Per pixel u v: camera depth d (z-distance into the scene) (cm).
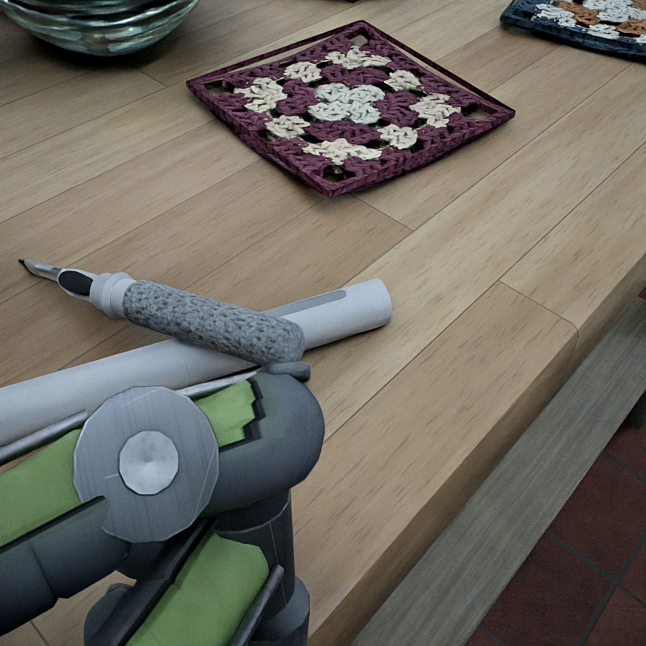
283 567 10.8
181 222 28.5
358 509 19.6
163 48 39.6
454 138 32.1
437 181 31.2
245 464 9.2
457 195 30.5
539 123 35.1
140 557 13.6
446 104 35.0
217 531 10.2
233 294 25.6
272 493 9.7
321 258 27.2
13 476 8.5
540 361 23.8
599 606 106.8
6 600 7.9
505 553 87.8
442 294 26.0
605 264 27.5
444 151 32.2
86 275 24.0
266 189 30.3
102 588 17.8
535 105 36.4
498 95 37.0
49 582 8.2
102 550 8.4
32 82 36.3
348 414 21.9
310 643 17.3
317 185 29.0
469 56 40.2
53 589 8.3
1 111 34.1
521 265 27.3
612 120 35.5
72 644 16.8
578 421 102.8
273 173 31.2
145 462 8.6
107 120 33.9
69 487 8.4
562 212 29.8
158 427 8.7
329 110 34.4
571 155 33.1
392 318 25.0
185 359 21.4
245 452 9.2
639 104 36.8
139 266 26.5
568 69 39.4
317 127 33.2
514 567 86.6
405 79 36.9
